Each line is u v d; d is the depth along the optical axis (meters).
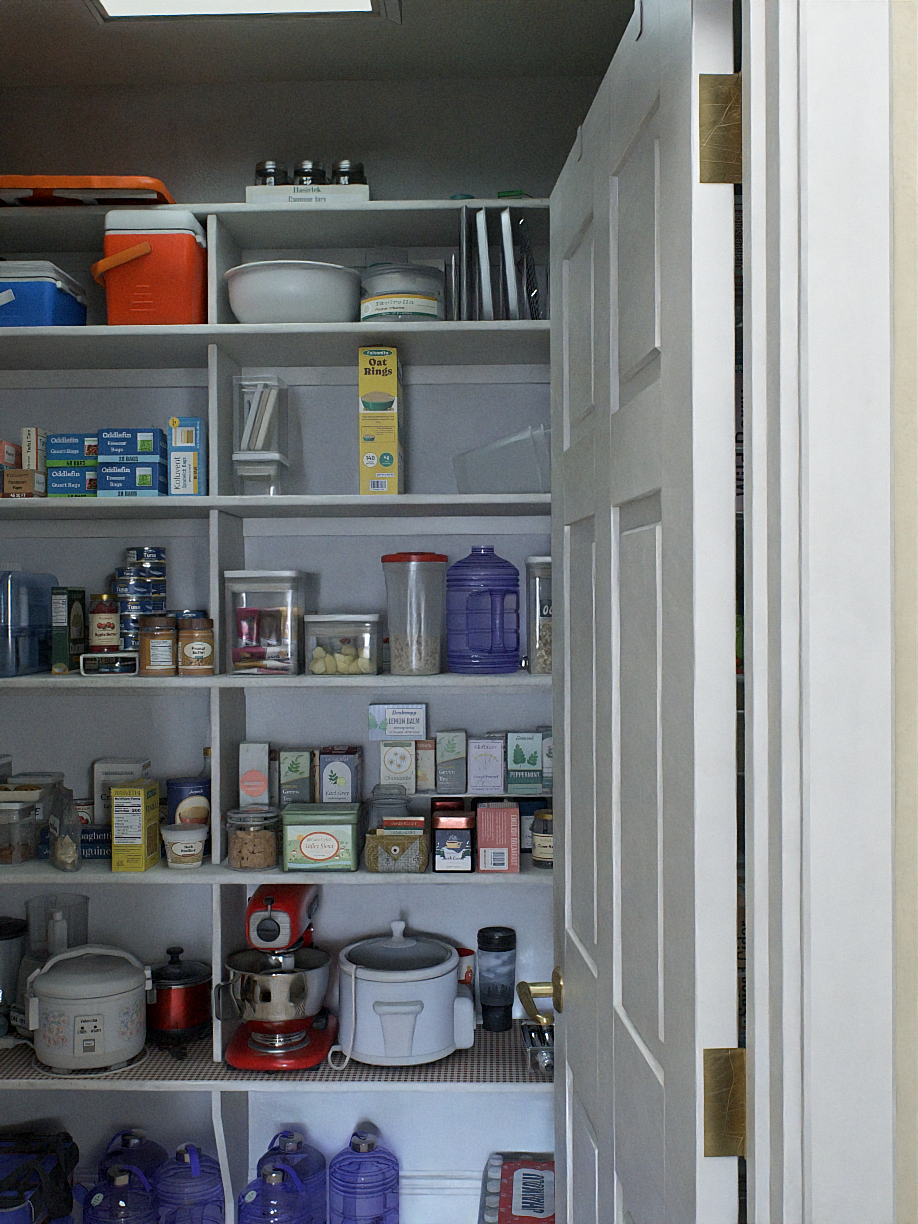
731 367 1.048
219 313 2.719
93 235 2.841
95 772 2.861
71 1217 2.731
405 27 2.698
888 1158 0.903
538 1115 2.969
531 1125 2.969
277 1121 2.989
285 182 2.901
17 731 3.003
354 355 2.826
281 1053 2.658
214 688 2.695
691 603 1.055
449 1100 2.975
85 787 2.998
